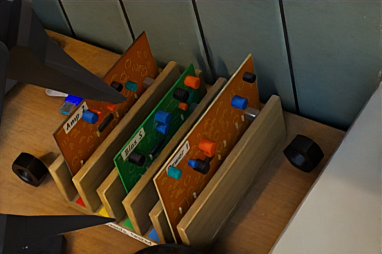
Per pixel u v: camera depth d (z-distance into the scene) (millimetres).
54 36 894
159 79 738
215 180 650
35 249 697
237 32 760
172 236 670
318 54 716
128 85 720
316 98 765
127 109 739
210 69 835
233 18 748
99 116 686
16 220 405
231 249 670
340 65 710
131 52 714
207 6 757
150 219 687
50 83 462
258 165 701
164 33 831
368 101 577
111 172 678
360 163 543
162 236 659
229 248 671
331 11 666
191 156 636
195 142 634
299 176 704
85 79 452
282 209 686
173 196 633
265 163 712
